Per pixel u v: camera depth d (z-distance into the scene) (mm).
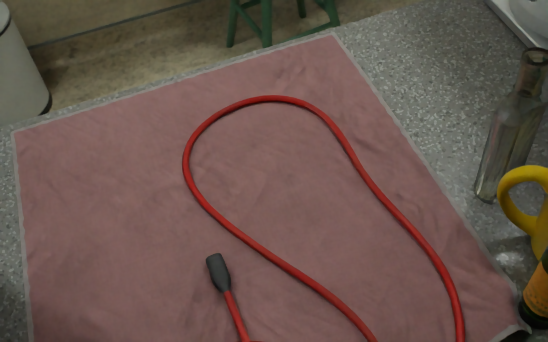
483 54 667
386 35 703
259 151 602
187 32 2235
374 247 520
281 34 2181
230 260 524
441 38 691
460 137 593
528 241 512
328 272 508
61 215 572
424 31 701
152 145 620
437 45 684
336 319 481
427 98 631
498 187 476
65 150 627
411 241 521
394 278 499
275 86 662
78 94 2066
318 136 609
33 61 1951
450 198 546
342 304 481
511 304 467
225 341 477
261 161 594
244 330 474
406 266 506
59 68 2163
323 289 491
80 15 2069
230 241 537
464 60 664
